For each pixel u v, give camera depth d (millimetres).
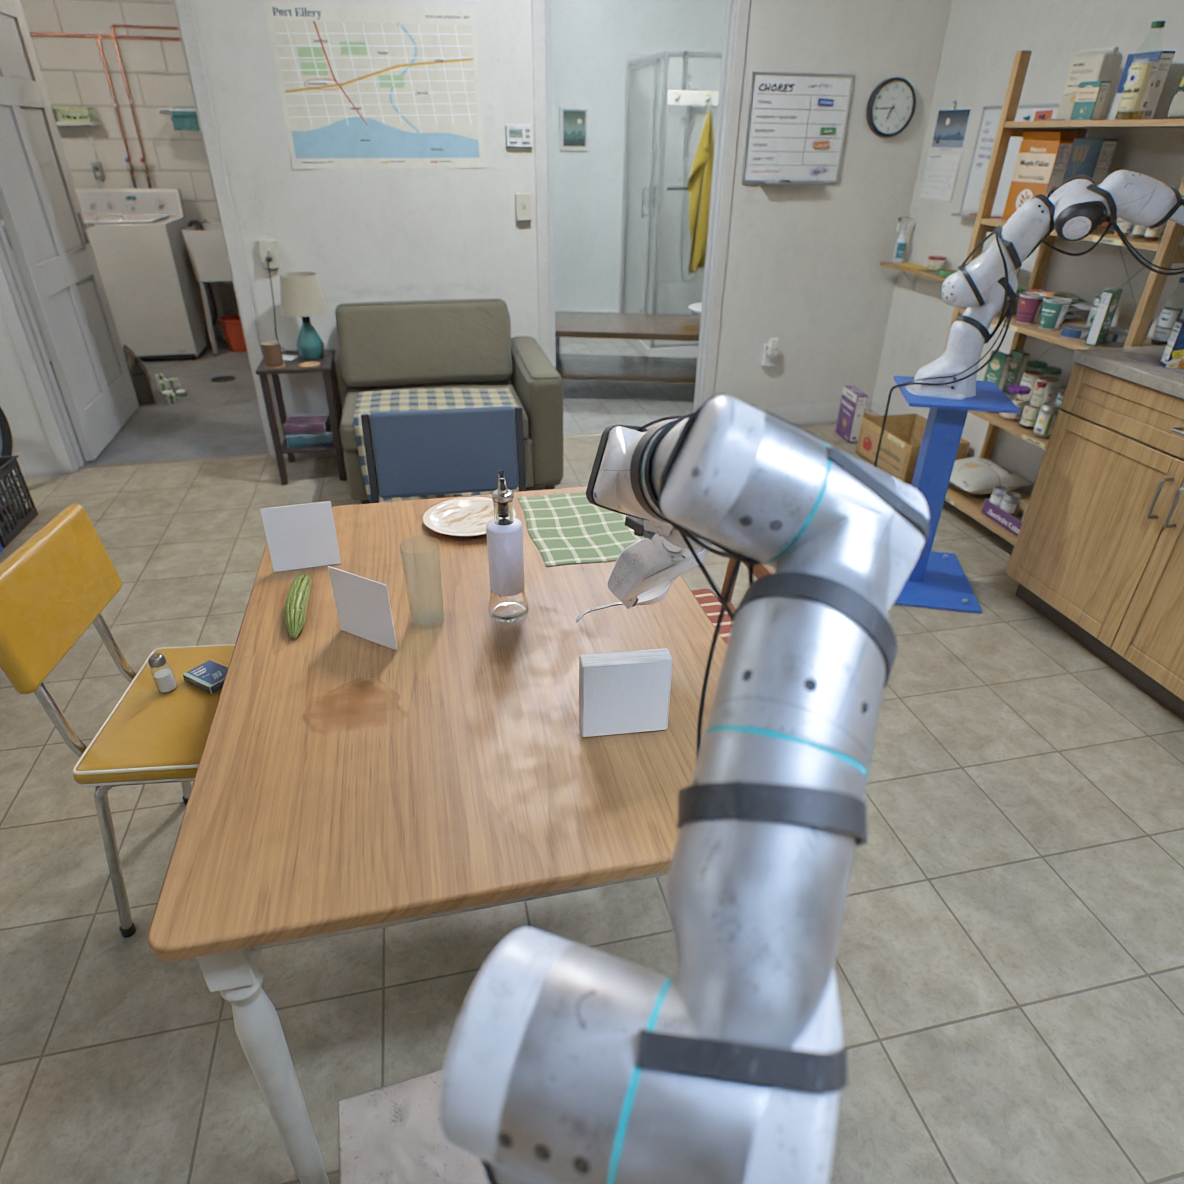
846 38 3589
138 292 5329
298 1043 1431
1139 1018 1491
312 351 3542
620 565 1095
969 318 2466
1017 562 2738
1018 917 1682
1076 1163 1279
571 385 5198
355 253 3582
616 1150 375
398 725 1094
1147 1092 1375
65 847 1814
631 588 1092
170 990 1516
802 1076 377
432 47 3257
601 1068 390
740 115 3652
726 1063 382
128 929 1607
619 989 424
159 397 4854
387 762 1030
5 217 3325
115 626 2620
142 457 3967
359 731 1082
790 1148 361
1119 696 2356
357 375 3495
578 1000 415
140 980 1533
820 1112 371
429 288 3729
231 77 3160
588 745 1063
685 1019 409
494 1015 412
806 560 528
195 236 5338
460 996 1513
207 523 3313
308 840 915
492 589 1312
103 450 4046
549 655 1245
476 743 1064
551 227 3829
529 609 1365
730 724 471
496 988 422
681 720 1111
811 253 4058
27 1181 1239
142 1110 1330
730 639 519
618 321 4889
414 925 1647
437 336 3511
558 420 3369
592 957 449
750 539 544
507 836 924
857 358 4421
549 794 983
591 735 1074
